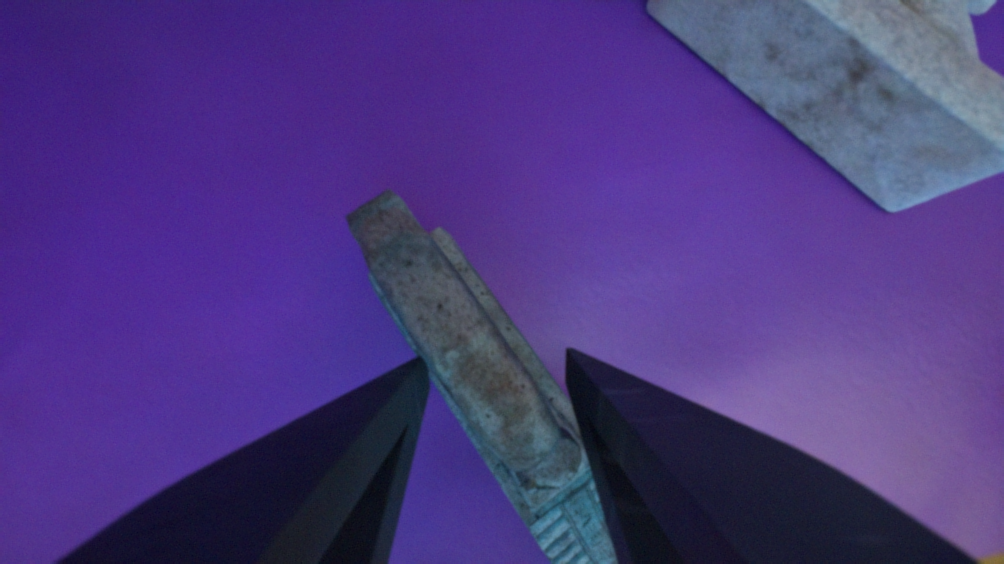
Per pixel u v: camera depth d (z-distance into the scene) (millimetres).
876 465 144
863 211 162
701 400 149
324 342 154
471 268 146
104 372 153
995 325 153
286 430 74
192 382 152
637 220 163
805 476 55
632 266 159
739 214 163
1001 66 174
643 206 164
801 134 165
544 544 128
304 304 157
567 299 157
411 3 184
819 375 150
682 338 153
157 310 158
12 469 147
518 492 129
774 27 147
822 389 149
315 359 153
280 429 74
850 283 157
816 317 154
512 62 177
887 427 146
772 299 156
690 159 168
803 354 152
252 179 168
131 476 146
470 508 142
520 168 168
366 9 184
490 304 143
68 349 155
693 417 72
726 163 167
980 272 157
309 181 168
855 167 158
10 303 159
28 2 187
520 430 83
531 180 166
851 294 156
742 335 153
